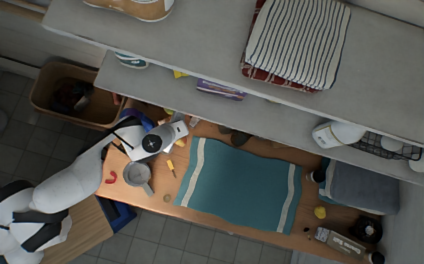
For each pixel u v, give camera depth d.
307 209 1.376
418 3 0.619
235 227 1.315
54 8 0.571
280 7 0.564
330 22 0.569
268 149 1.413
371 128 0.608
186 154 1.356
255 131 0.948
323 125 0.900
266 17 0.553
